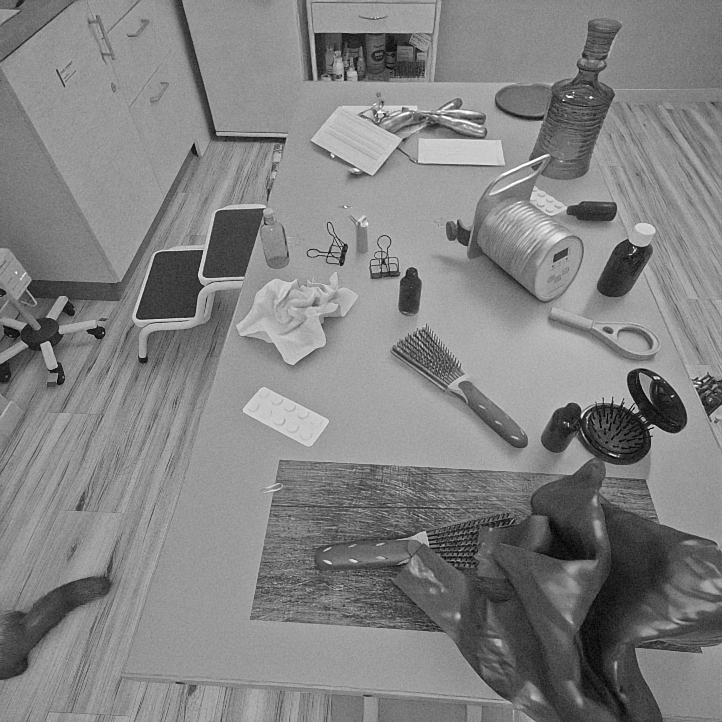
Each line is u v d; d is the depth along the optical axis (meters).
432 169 0.992
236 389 0.665
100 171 1.736
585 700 0.391
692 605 0.393
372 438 0.615
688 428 0.619
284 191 0.952
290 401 0.650
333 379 0.673
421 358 0.681
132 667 0.469
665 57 2.752
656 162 2.536
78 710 1.152
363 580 0.512
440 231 0.869
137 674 0.466
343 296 0.746
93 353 1.808
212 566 0.524
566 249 0.713
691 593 0.394
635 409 0.637
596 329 0.705
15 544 1.386
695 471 0.583
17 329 1.772
